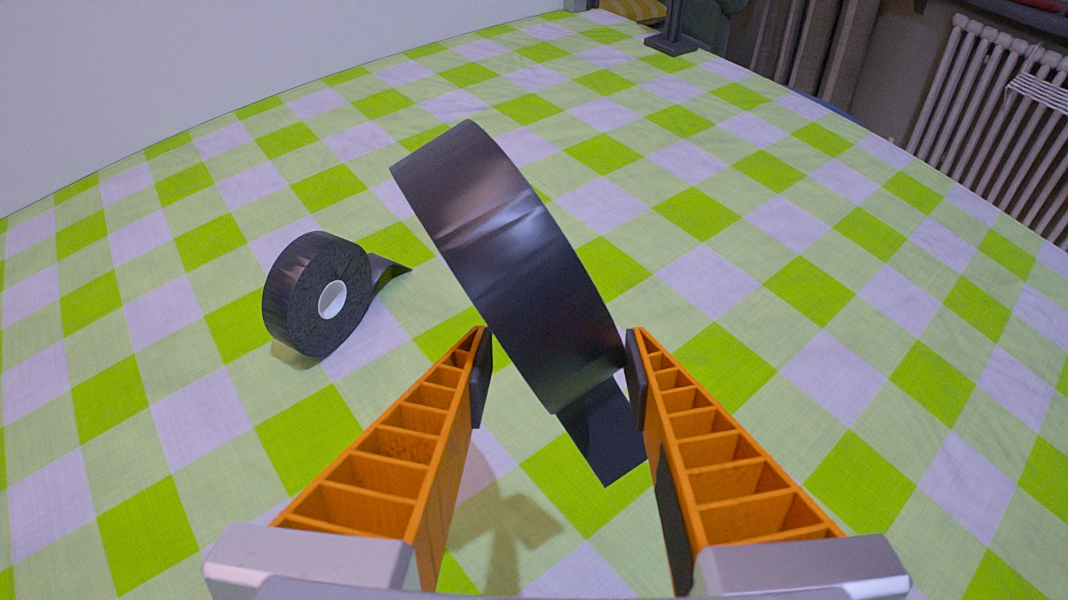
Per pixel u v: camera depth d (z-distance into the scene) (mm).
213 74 623
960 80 1468
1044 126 1245
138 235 496
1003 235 511
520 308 125
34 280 453
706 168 569
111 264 467
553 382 136
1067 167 1237
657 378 133
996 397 367
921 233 506
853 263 472
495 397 376
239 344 404
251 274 456
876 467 334
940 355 398
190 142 618
